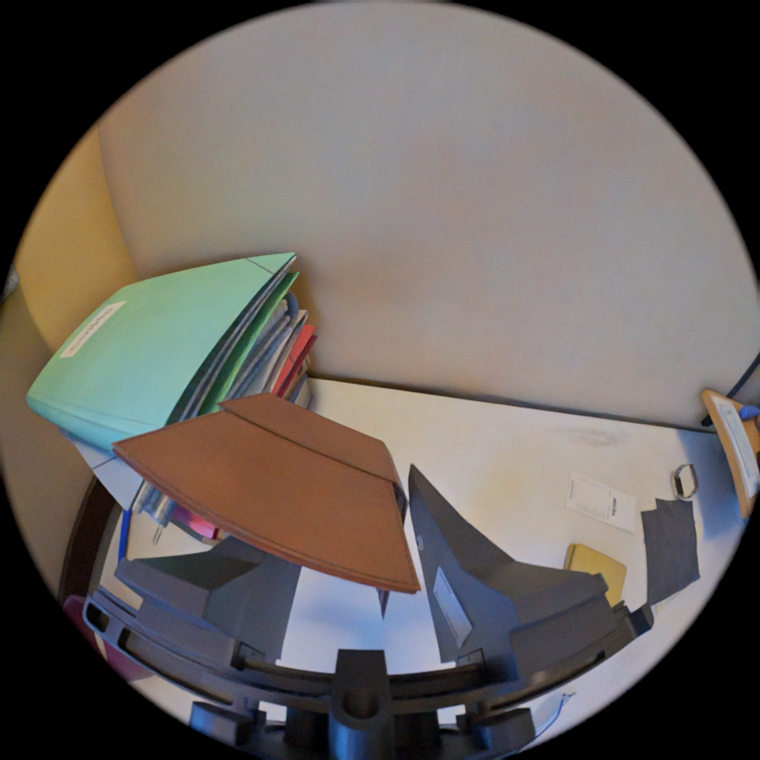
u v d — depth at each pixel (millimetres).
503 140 131
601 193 133
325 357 369
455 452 308
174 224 221
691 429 313
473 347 308
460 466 296
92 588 149
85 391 101
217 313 153
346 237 230
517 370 320
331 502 65
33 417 118
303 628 173
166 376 111
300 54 82
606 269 186
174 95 85
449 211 193
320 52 82
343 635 172
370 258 244
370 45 78
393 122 138
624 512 228
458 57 78
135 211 196
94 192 134
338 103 126
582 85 60
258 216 218
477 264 227
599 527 224
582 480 270
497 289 243
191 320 148
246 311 167
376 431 328
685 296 156
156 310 166
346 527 56
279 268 203
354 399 362
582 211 154
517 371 322
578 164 123
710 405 201
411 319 294
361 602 196
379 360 355
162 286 211
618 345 246
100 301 223
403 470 294
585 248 180
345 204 203
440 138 143
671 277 153
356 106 128
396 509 77
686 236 109
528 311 252
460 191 177
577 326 247
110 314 181
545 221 175
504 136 128
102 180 136
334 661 151
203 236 236
